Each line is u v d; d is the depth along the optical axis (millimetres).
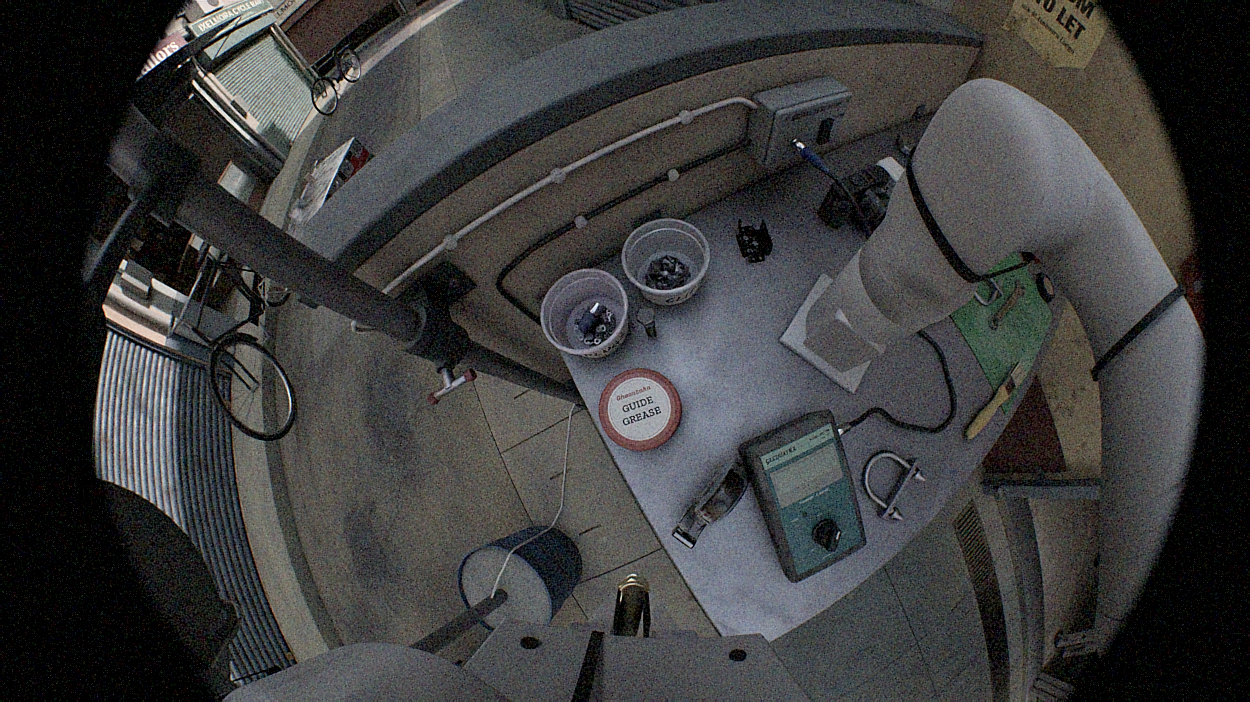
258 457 1155
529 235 332
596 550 999
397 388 1295
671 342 390
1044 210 63
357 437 1246
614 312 408
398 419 1246
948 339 338
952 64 329
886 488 299
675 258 401
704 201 439
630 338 398
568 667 65
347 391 1337
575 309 417
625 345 396
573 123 242
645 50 225
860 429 327
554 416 1168
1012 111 57
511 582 701
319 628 776
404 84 2573
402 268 265
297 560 969
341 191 236
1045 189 57
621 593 158
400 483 1150
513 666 60
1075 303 73
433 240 263
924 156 129
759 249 411
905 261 170
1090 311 60
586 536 1019
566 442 1133
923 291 163
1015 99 53
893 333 228
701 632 853
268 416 1301
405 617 933
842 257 395
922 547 807
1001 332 320
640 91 240
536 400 1195
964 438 294
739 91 283
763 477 279
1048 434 493
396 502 1124
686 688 58
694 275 410
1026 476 599
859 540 257
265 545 947
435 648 374
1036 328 305
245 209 85
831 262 395
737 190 453
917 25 244
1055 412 461
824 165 305
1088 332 63
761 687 55
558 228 346
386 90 2678
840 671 687
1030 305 319
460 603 958
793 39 234
